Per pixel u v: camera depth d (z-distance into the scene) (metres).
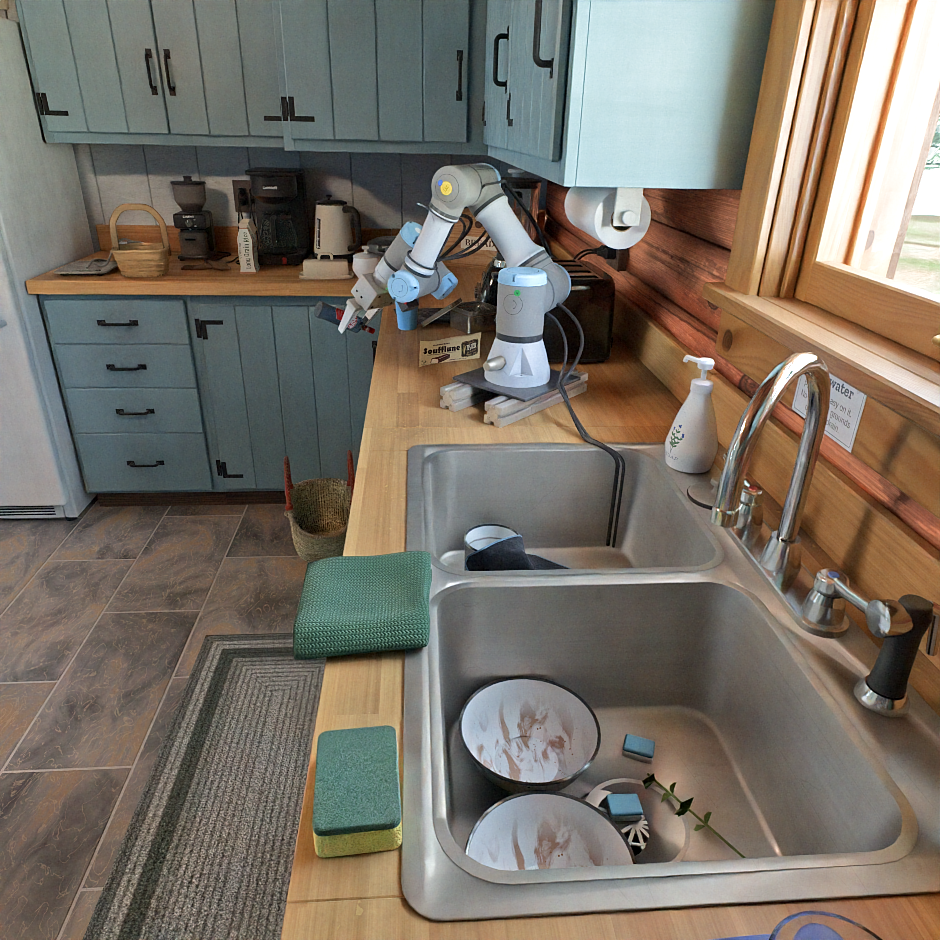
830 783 0.658
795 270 1.098
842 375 0.828
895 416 0.785
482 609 0.840
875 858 0.527
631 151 1.118
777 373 0.657
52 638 2.106
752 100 1.098
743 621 0.831
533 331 1.313
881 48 0.941
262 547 2.581
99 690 1.919
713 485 1.055
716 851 0.737
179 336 2.456
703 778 0.820
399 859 0.523
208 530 2.679
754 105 1.101
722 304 1.149
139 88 2.370
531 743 0.857
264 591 2.340
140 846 1.502
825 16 0.959
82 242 2.744
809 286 1.075
